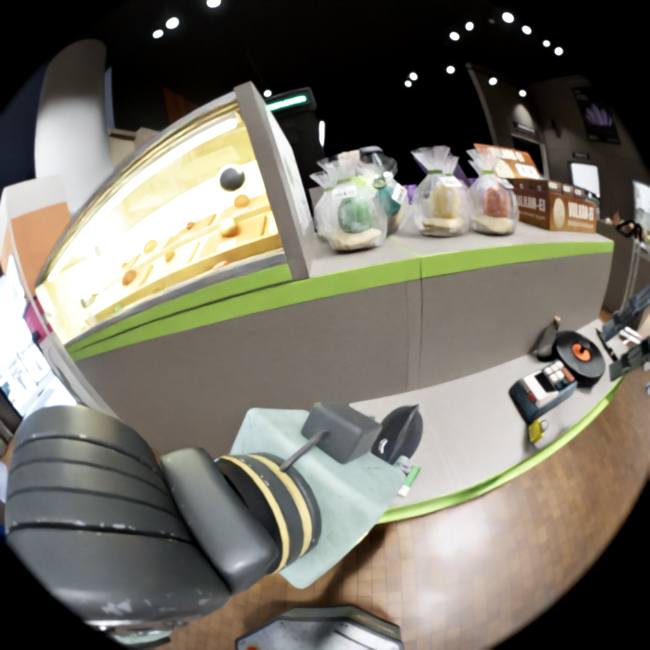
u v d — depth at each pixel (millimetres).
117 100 950
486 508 448
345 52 1919
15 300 476
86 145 728
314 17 856
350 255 304
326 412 103
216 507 51
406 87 3328
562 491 252
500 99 1661
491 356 310
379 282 257
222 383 370
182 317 300
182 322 305
